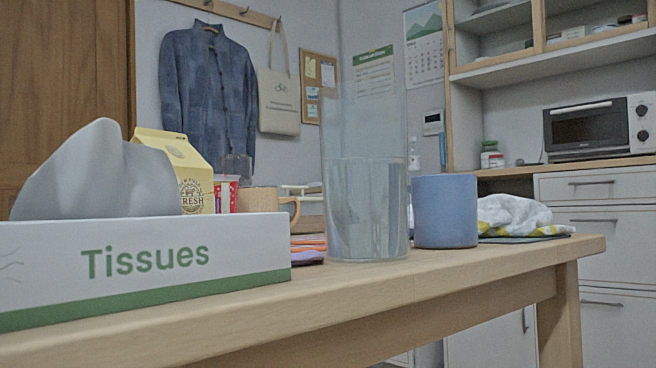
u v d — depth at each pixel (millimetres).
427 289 432
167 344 263
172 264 304
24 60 1863
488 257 512
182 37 2232
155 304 295
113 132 320
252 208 877
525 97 2229
